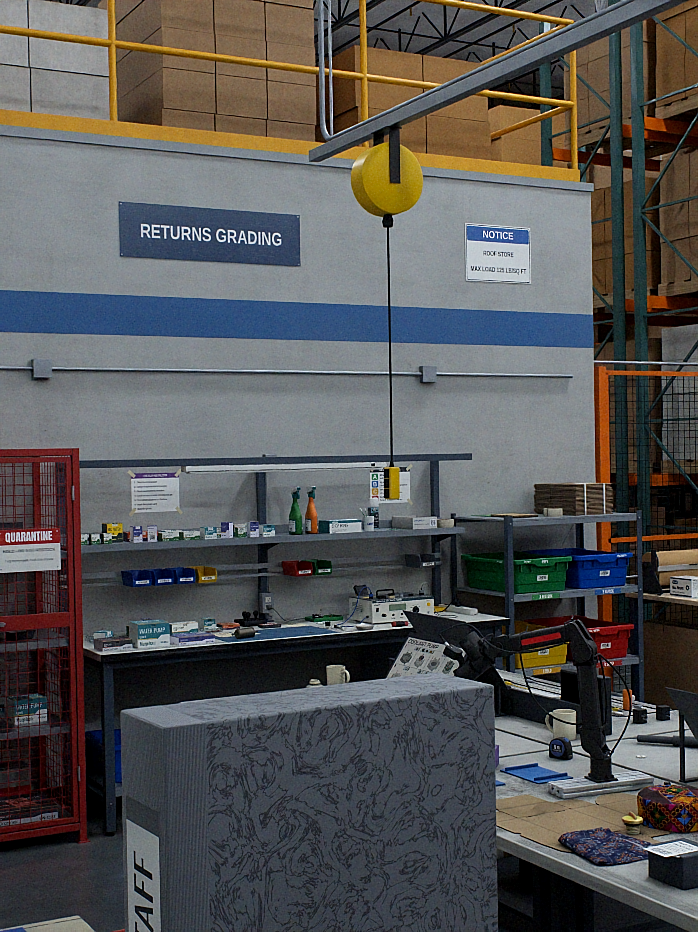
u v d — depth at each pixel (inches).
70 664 255.70
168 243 296.21
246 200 305.18
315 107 333.26
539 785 157.06
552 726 190.37
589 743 153.30
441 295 329.81
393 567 319.35
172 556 296.91
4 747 279.49
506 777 161.21
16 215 280.50
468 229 333.34
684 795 138.94
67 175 285.61
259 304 306.70
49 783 283.98
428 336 328.02
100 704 289.21
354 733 35.52
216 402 301.79
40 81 301.08
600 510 326.49
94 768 280.55
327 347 314.99
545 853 130.47
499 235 337.71
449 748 37.11
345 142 190.23
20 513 281.00
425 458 308.35
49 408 283.87
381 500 321.88
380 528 318.67
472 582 328.10
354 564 318.48
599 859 126.41
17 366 279.57
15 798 263.35
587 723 153.94
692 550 354.80
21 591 279.33
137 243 292.84
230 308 303.32
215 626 291.47
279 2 328.69
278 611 309.12
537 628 329.83
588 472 351.23
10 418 279.98
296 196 311.12
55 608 284.54
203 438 300.33
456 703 37.23
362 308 319.34
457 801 37.25
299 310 311.49
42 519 283.20
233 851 33.68
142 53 326.40
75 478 255.90
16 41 298.23
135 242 292.62
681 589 339.69
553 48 147.79
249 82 324.83
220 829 33.50
